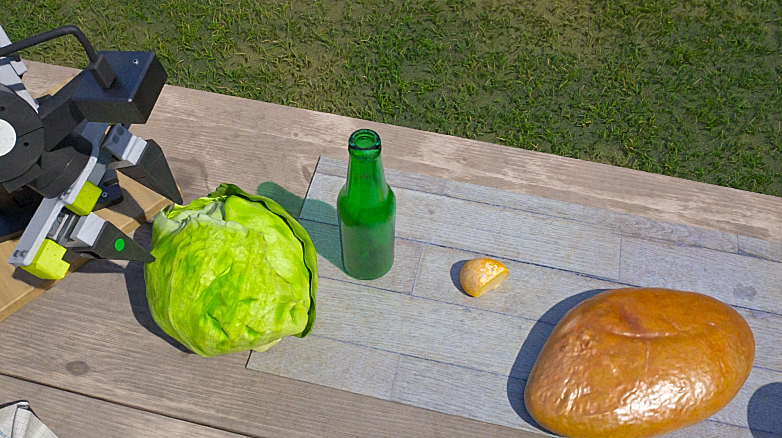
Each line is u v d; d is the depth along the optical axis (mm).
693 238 746
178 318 572
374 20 2176
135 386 653
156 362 666
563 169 799
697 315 647
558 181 790
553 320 692
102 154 540
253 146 811
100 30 2134
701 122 1975
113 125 551
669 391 606
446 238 742
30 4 2209
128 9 2201
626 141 1922
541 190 783
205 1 2220
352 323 687
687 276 721
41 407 640
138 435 628
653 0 2244
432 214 758
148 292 602
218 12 2192
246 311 569
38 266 490
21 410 599
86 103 416
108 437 627
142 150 559
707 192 785
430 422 639
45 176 501
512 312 696
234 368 664
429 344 676
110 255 533
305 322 598
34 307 695
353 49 2092
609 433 600
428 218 755
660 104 2003
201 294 562
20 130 419
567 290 710
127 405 650
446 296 705
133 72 419
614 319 641
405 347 674
